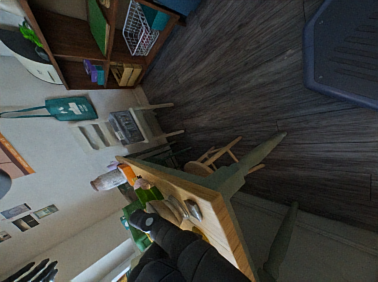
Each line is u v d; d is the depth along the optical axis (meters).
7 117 0.942
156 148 1.415
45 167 1.055
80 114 1.172
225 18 0.621
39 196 1.029
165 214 0.261
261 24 0.539
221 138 1.014
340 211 0.655
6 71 0.946
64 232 1.113
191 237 0.078
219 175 0.318
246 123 0.800
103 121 1.230
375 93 0.294
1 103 0.927
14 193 0.951
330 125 0.533
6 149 0.930
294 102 0.582
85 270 0.786
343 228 0.643
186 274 0.058
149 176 0.425
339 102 0.486
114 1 0.530
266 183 0.905
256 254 0.638
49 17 0.715
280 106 0.628
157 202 0.292
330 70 0.325
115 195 1.370
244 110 0.770
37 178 1.025
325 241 0.619
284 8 0.474
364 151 0.498
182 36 0.837
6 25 0.751
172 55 0.976
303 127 0.601
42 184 1.041
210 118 0.999
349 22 0.276
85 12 0.771
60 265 0.865
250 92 0.698
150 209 0.274
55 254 0.975
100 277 0.832
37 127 1.034
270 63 0.578
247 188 1.069
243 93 0.727
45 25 0.705
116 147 1.307
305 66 0.356
